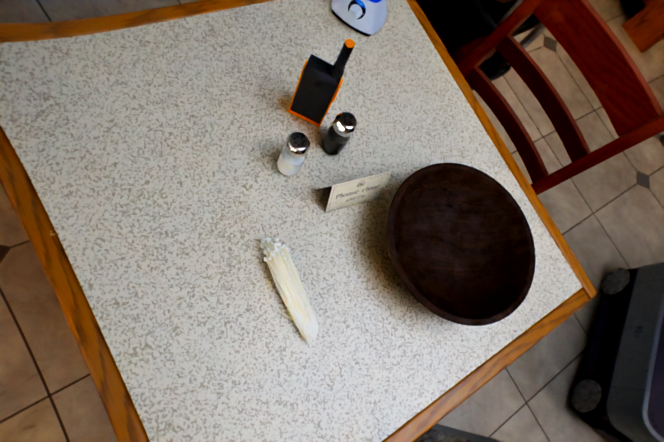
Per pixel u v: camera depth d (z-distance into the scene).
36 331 1.123
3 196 1.194
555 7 0.896
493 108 1.101
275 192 0.643
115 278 0.541
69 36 0.618
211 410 0.531
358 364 0.605
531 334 0.710
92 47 0.623
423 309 0.662
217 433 0.525
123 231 0.561
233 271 0.589
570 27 0.898
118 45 0.636
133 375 0.516
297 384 0.571
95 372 0.505
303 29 0.753
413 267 0.651
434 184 0.685
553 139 1.946
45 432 1.073
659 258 1.924
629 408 1.337
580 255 1.787
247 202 0.625
